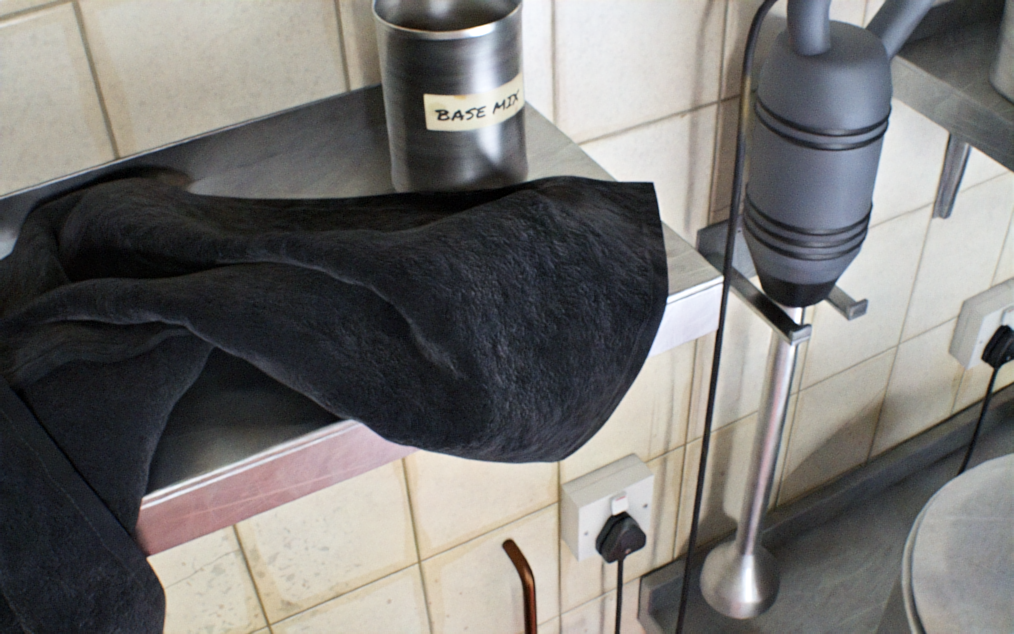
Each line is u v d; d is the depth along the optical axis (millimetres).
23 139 595
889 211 1060
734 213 808
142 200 573
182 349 487
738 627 1217
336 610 986
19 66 570
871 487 1343
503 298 522
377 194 643
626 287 553
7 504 423
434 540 997
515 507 1030
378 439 515
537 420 519
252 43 634
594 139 815
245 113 659
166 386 473
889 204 1053
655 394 1036
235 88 646
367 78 688
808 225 800
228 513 494
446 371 506
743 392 1111
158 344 487
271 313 490
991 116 827
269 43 640
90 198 579
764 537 1270
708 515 1223
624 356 549
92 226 560
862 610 1226
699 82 832
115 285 487
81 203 579
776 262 834
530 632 1078
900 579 1000
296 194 646
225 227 585
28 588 422
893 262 1116
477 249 524
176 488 469
